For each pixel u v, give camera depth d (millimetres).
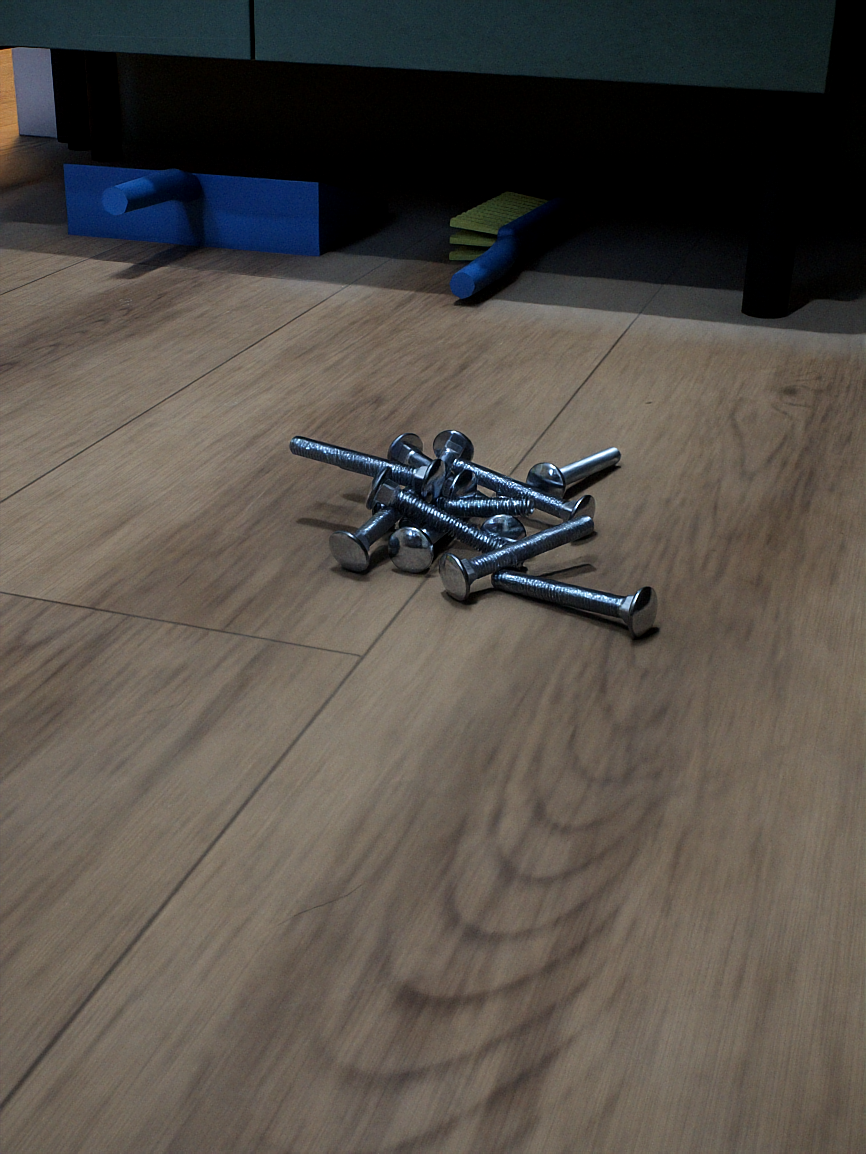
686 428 866
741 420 881
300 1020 411
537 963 435
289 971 429
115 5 1107
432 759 534
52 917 449
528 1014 415
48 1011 412
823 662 607
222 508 743
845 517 748
